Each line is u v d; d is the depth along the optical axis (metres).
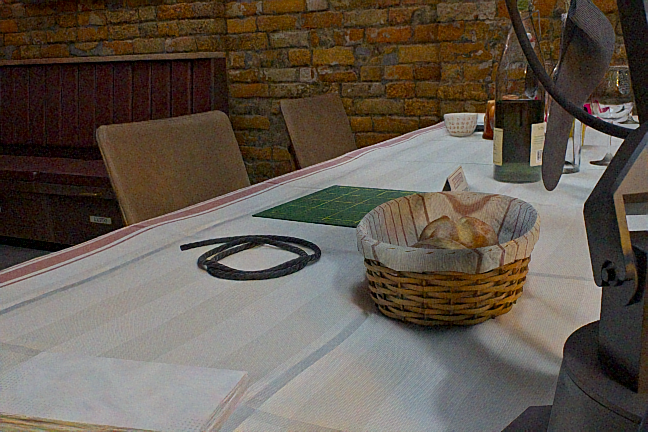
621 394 0.264
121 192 1.374
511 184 1.115
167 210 1.476
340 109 2.356
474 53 2.859
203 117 1.655
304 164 2.034
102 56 3.594
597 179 1.133
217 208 1.002
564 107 0.444
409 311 0.572
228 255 0.759
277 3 3.360
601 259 0.275
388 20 3.126
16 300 0.640
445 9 2.869
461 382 0.452
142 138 1.469
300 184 1.175
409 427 0.400
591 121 0.421
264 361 0.493
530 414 0.388
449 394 0.437
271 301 0.615
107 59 3.578
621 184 0.264
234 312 0.591
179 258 0.759
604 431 0.261
